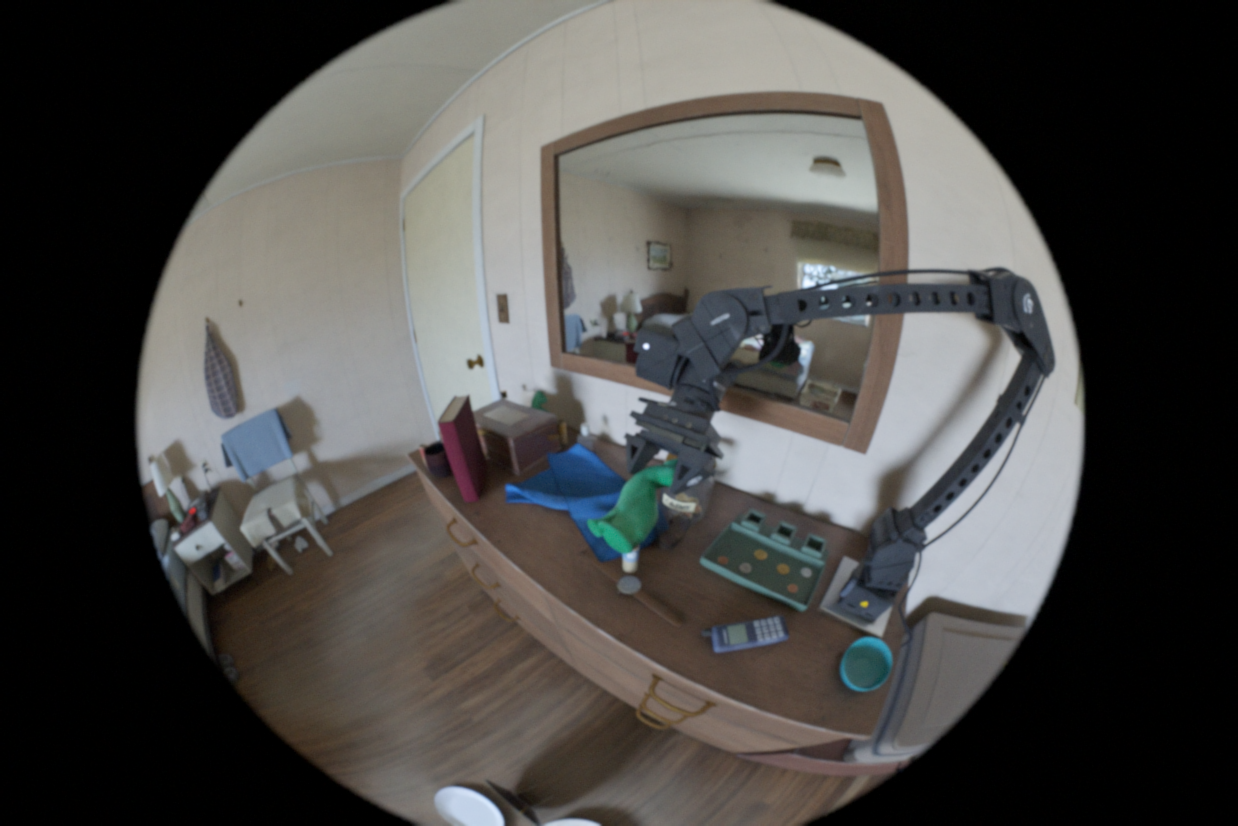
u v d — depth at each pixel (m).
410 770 0.314
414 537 1.498
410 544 1.446
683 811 0.279
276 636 0.593
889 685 0.191
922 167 0.175
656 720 0.687
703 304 0.299
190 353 0.495
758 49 0.185
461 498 0.686
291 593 0.891
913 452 0.402
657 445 0.391
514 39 0.357
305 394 1.308
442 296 1.314
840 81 0.151
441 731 0.550
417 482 1.970
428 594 1.167
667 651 0.361
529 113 0.581
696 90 0.338
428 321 1.536
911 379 0.372
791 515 0.602
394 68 0.287
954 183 0.141
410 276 1.537
